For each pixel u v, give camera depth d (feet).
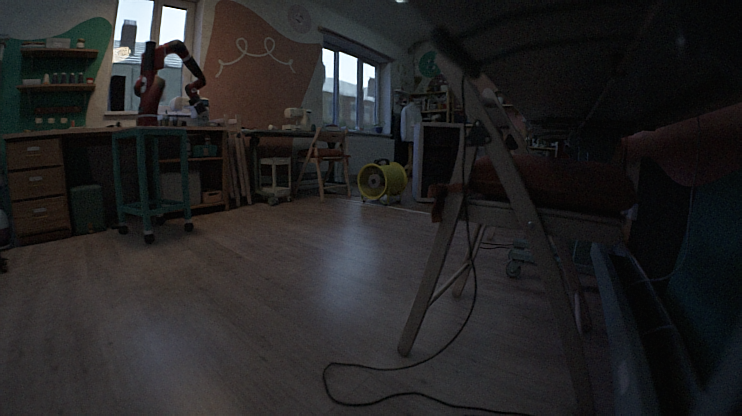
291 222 7.158
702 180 1.466
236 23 9.330
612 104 1.868
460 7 0.874
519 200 1.643
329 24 12.812
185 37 8.690
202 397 1.804
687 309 1.416
